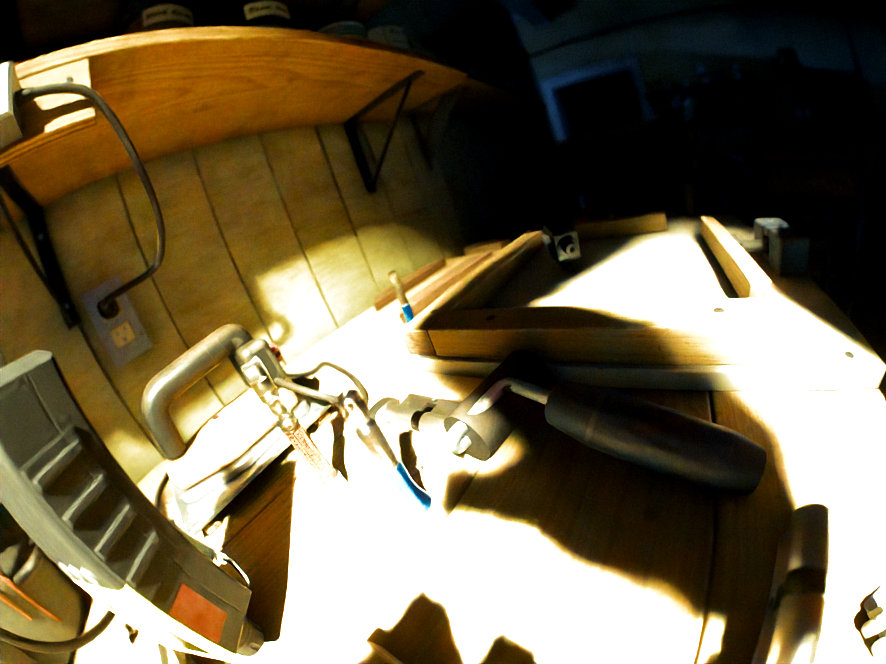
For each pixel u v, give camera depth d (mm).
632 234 451
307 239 542
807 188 618
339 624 103
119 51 99
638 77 2340
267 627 100
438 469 190
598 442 134
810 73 1098
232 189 417
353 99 475
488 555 125
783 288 176
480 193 1052
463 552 130
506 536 132
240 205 432
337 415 289
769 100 1598
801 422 99
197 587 72
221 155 392
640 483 128
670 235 390
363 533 156
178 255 354
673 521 102
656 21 1851
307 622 104
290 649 89
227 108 300
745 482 85
